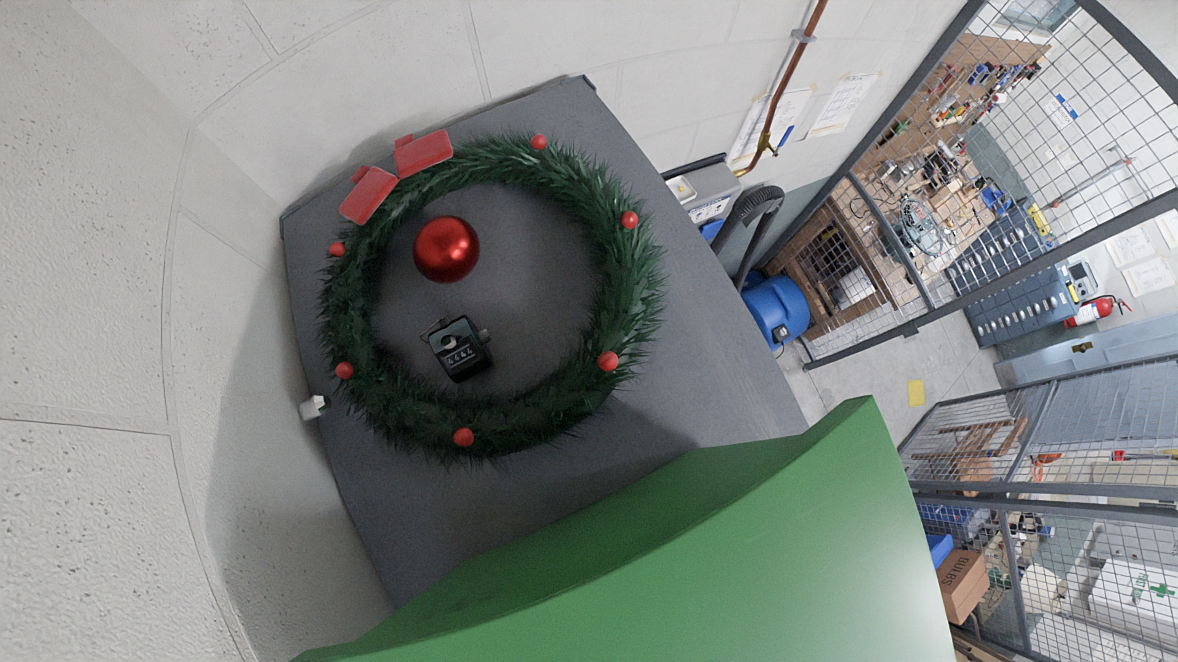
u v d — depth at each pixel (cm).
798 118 83.1
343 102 34.0
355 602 24.6
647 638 10.4
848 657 9.6
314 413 31.8
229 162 29.5
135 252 14.8
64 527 5.9
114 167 12.8
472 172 36.9
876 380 218.7
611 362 28.7
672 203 39.6
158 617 8.1
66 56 7.8
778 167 108.1
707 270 37.6
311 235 39.1
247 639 12.4
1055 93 99.0
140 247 15.3
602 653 10.3
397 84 36.1
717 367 35.1
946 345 225.0
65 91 8.2
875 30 53.9
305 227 39.4
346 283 32.1
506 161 36.3
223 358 23.0
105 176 12.0
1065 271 129.4
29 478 5.1
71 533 6.1
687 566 11.1
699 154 83.0
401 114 40.5
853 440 12.1
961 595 91.5
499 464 30.7
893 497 11.4
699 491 16.9
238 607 13.3
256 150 31.5
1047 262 58.0
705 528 11.5
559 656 10.2
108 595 6.4
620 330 31.2
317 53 26.5
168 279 18.1
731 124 75.7
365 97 35.2
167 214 18.7
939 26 54.6
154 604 8.3
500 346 35.6
